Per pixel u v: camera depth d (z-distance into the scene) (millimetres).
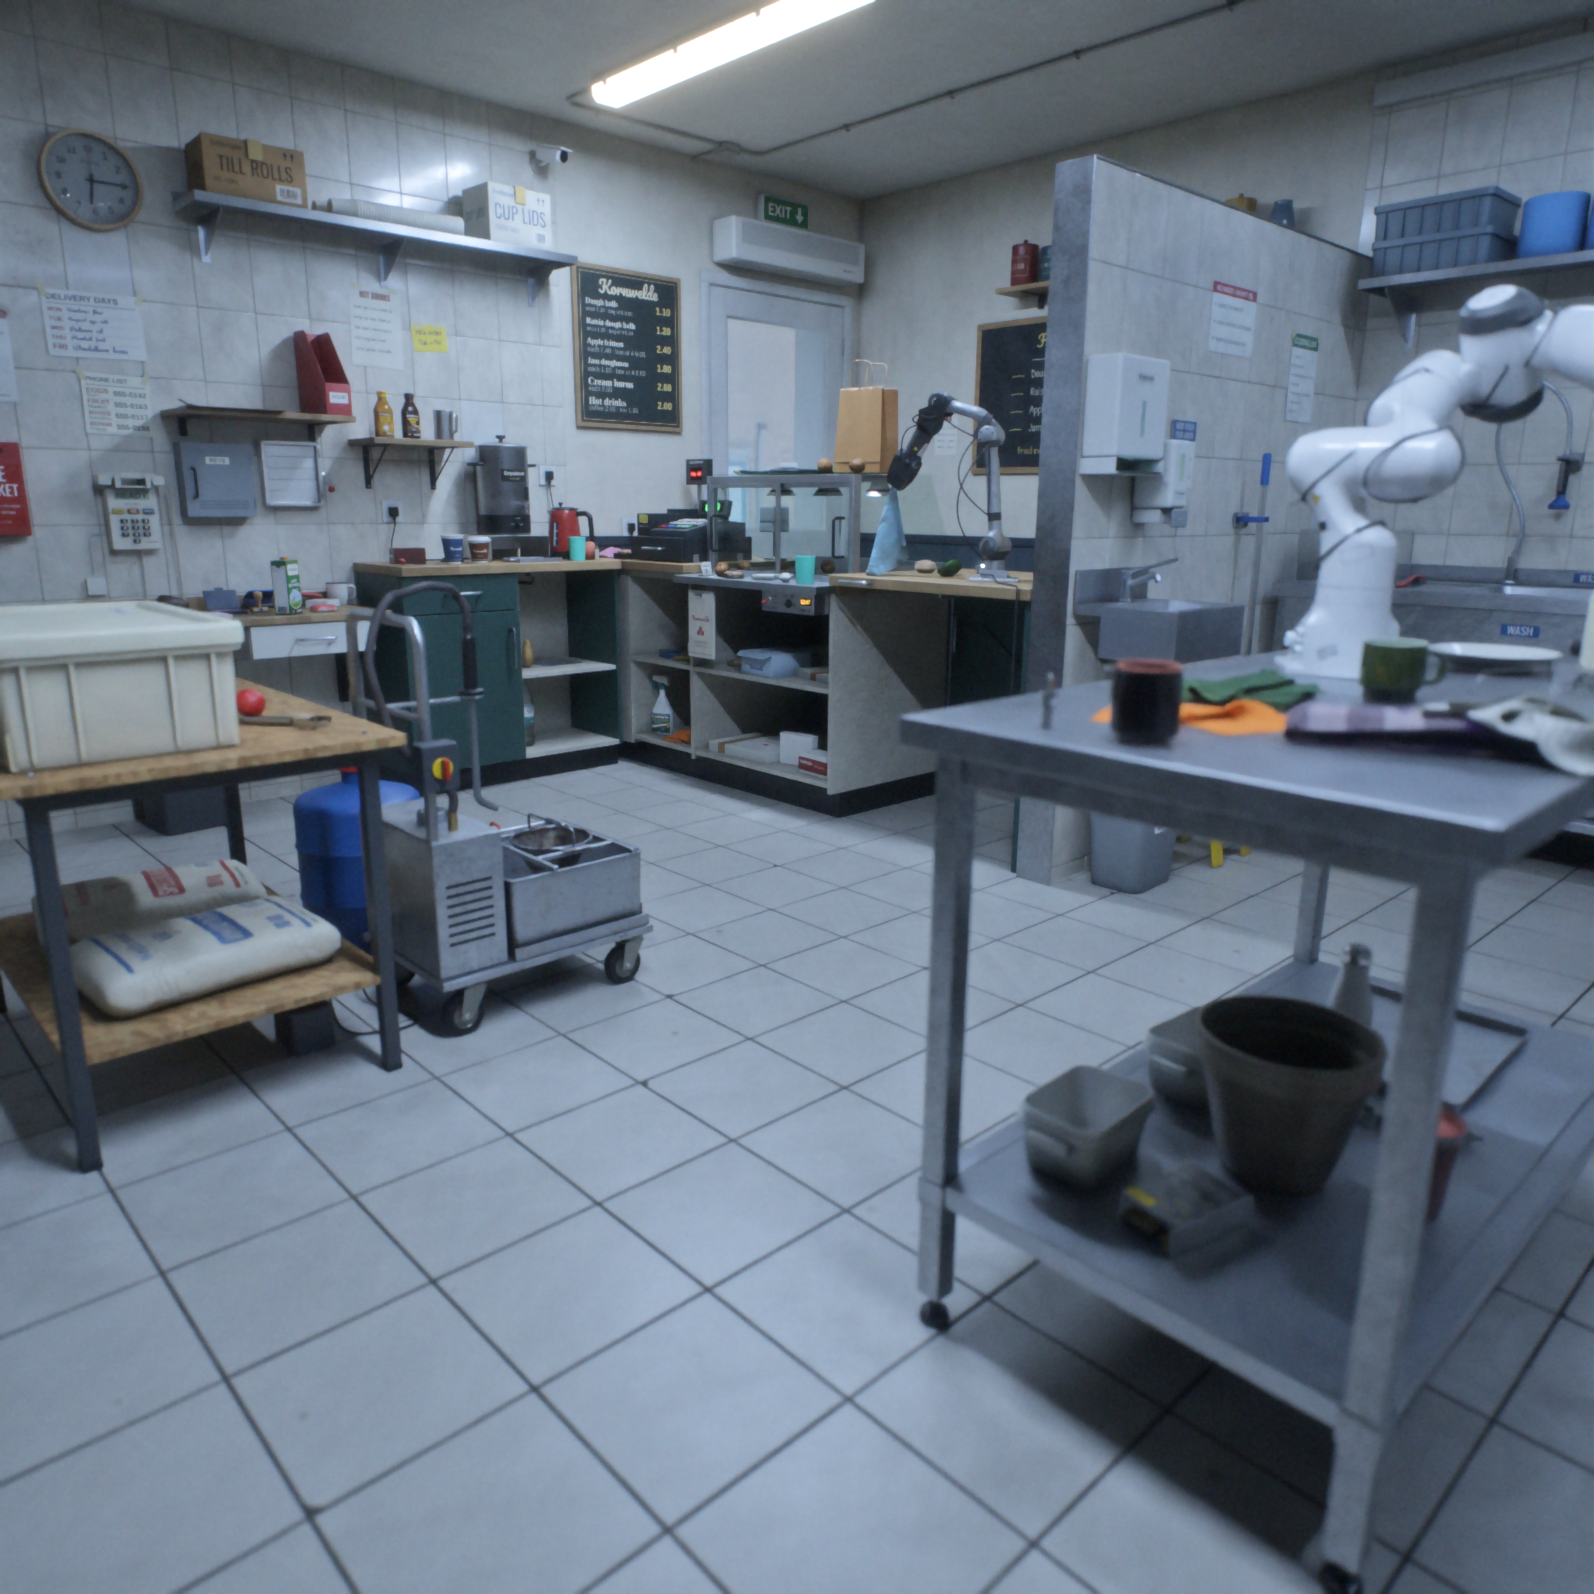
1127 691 1296
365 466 4629
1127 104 4668
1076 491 3354
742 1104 2294
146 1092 2320
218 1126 2196
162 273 4036
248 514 4290
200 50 3993
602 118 4893
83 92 3791
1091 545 3457
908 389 6138
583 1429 1486
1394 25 3884
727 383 5803
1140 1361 1613
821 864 3827
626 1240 1867
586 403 5241
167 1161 2079
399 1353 1616
